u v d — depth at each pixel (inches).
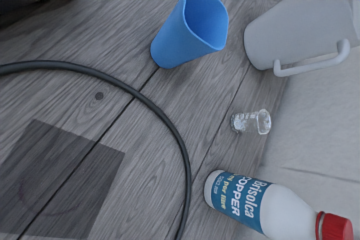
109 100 8.15
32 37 6.64
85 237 7.20
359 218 9.84
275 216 7.30
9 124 6.11
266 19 13.13
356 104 13.92
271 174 15.09
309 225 6.76
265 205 7.69
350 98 14.56
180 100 10.58
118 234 7.96
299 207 7.22
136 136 8.79
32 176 6.37
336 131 13.66
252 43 14.23
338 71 17.09
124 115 8.50
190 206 10.49
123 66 8.65
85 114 7.52
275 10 12.64
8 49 6.22
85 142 7.45
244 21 15.33
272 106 17.26
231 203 9.10
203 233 10.94
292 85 20.23
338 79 16.51
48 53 6.90
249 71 15.28
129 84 8.77
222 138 12.60
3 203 5.89
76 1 7.62
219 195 9.85
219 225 11.81
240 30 14.87
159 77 9.82
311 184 12.53
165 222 9.41
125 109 8.61
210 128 11.92
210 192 10.49
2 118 6.01
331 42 10.85
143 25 9.47
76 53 7.48
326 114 15.12
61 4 7.28
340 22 9.79
